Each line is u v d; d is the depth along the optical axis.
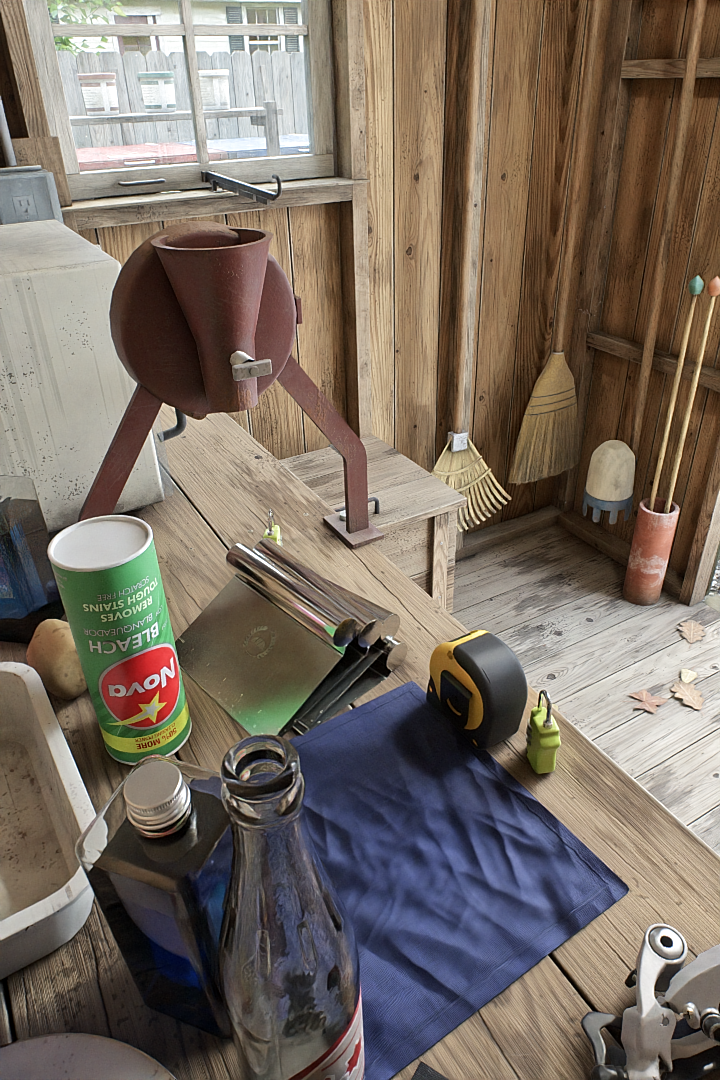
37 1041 0.376
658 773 1.616
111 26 1.331
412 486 1.675
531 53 1.758
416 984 0.412
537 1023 0.395
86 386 0.765
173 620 0.700
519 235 1.979
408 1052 0.383
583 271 2.130
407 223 1.796
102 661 0.498
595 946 0.430
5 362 0.716
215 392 0.618
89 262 0.729
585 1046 0.385
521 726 0.577
